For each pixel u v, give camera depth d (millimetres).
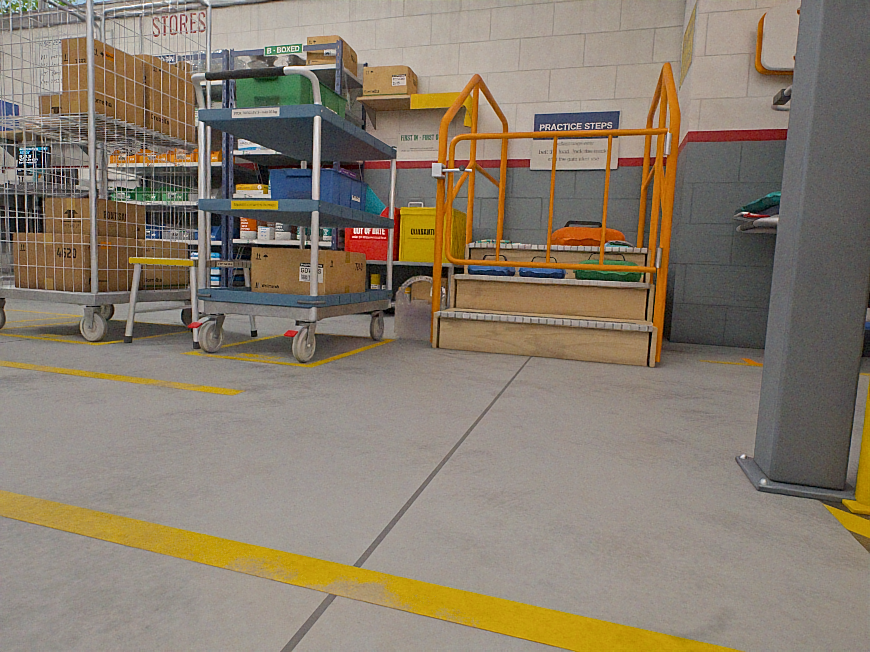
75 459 995
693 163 3044
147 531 746
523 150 3988
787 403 979
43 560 667
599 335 2324
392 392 1622
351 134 2176
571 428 1328
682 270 3105
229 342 2441
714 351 2841
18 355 1937
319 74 3998
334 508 842
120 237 2570
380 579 656
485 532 786
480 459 1086
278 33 4481
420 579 662
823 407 963
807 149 940
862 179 919
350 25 4295
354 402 1487
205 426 1220
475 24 4014
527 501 898
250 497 868
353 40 4298
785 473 989
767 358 1061
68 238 2283
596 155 3828
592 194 3875
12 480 893
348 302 2253
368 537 757
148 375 1708
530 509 868
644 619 603
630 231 3822
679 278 3113
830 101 923
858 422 1506
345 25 4307
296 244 4054
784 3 2734
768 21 2759
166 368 1825
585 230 3073
